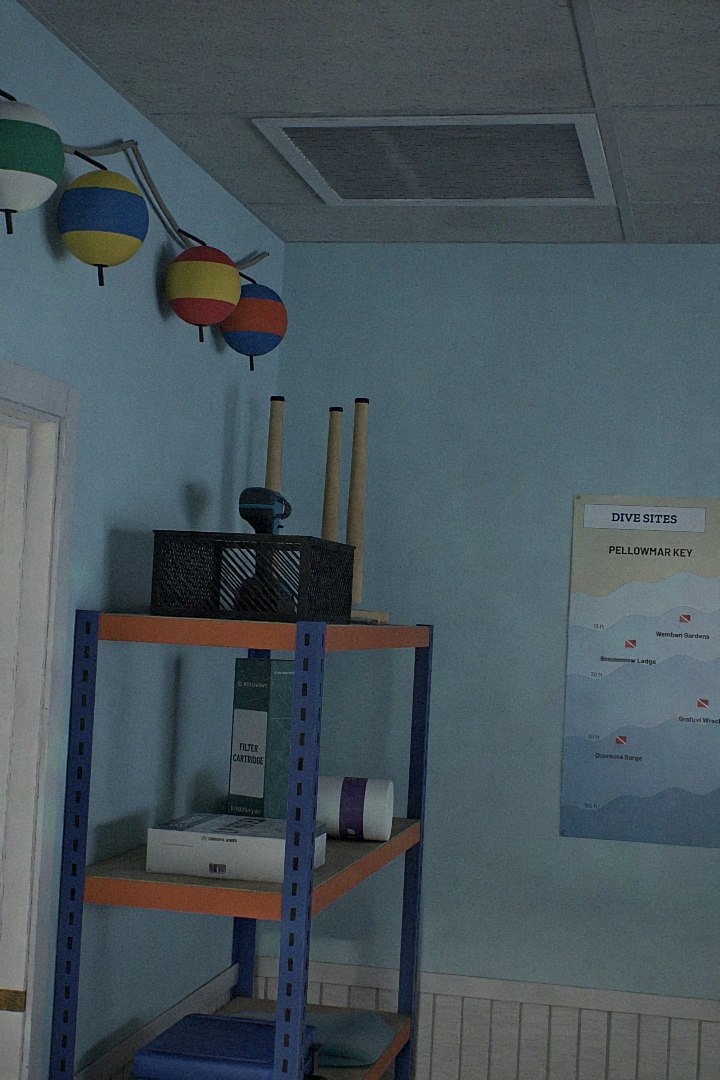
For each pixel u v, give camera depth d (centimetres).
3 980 250.2
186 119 286.6
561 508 361.6
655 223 343.4
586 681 358.3
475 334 367.7
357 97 269.6
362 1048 314.1
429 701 355.7
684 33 233.2
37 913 250.7
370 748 367.7
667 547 356.1
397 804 365.8
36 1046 252.3
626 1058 352.5
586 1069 354.2
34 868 251.1
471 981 359.6
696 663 353.6
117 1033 290.4
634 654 356.4
